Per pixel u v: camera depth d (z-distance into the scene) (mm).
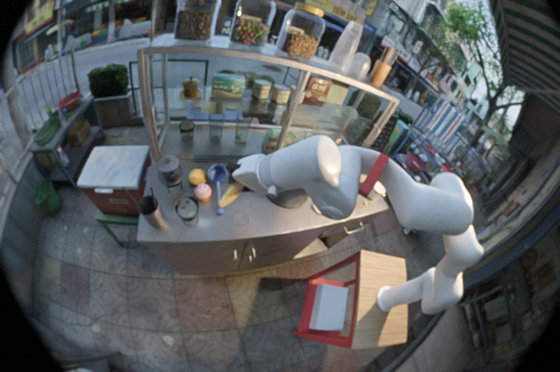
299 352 771
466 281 1206
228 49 426
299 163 251
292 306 1040
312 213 693
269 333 847
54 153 532
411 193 245
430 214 223
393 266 698
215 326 778
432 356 638
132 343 401
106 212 647
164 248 473
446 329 879
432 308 288
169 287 847
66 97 736
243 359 650
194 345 618
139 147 746
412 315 1067
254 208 630
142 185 685
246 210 613
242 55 448
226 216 570
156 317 647
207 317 806
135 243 936
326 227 697
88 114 1254
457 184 246
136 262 846
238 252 659
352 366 695
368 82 933
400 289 487
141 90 397
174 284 879
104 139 1385
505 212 1382
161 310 702
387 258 726
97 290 510
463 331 784
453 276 277
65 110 667
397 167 279
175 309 755
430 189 241
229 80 635
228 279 1059
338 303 923
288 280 1187
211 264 728
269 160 311
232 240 524
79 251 589
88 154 1156
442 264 324
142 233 409
